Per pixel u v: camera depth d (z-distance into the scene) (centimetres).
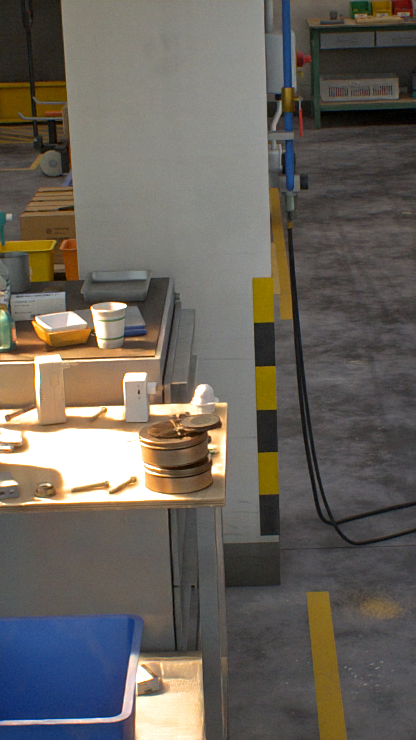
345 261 821.5
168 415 333.1
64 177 1096.9
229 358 424.4
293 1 1317.7
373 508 495.5
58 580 354.6
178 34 399.8
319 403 597.9
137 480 297.0
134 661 275.4
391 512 491.8
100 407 340.0
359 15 1286.8
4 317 340.7
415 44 1249.5
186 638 377.5
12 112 1349.6
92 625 292.8
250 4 397.5
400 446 549.0
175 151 408.5
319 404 596.7
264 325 421.3
